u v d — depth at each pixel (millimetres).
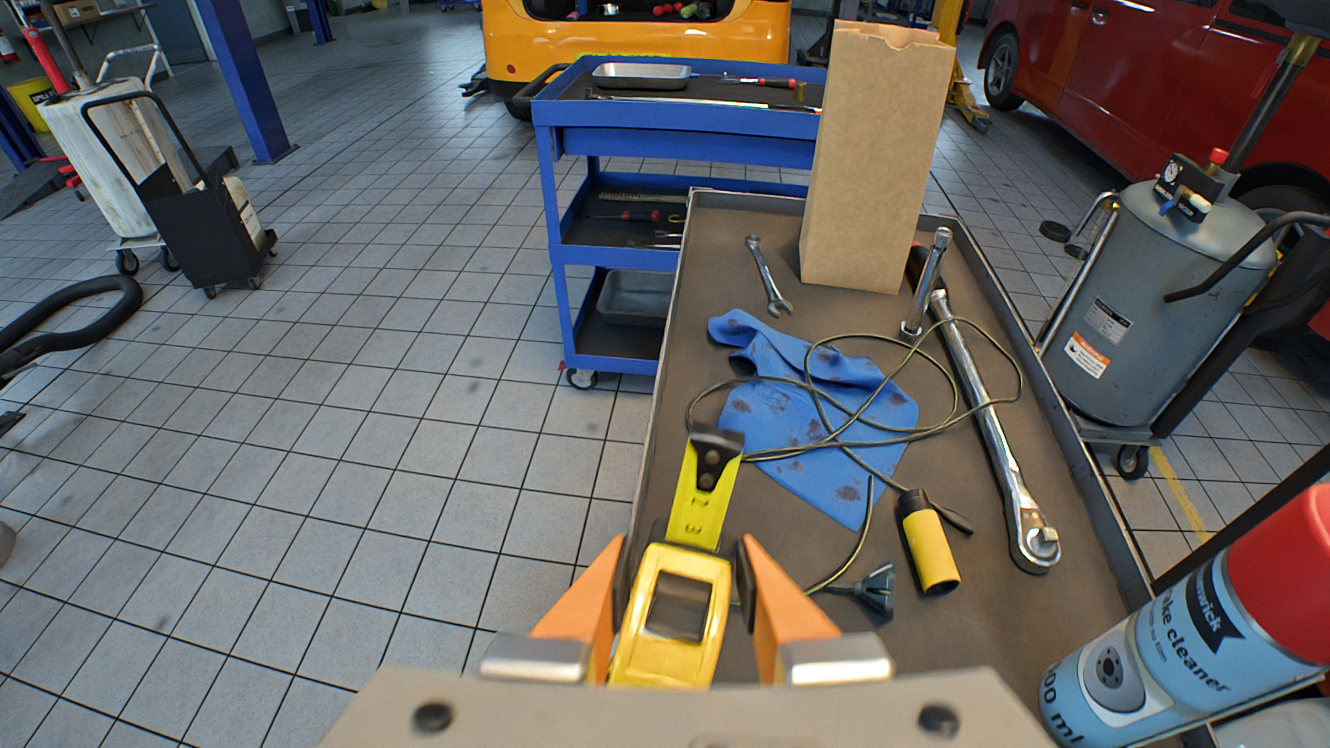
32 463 1371
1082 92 3093
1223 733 776
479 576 1239
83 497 1298
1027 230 2645
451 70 4878
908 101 516
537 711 72
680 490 161
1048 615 368
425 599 1185
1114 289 1186
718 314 635
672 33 2588
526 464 1493
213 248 1894
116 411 1557
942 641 359
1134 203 1114
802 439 498
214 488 1362
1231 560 203
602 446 1549
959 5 3948
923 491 429
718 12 2653
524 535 1330
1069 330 1356
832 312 644
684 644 136
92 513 1263
